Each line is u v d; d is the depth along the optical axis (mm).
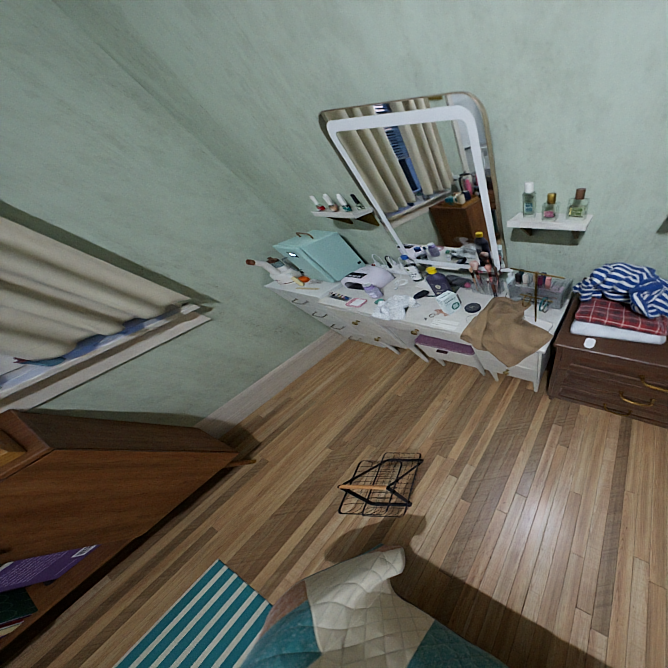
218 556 977
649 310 627
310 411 1447
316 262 1133
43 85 704
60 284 749
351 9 502
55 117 732
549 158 629
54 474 709
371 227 1117
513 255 983
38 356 769
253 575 926
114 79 791
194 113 865
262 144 891
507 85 529
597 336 683
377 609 645
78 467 743
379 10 490
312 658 497
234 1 551
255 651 498
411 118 601
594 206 701
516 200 763
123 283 886
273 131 826
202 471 1029
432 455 1202
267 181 1065
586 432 1225
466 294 1078
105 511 822
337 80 626
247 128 849
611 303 714
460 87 558
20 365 842
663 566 857
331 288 1217
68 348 811
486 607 820
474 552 924
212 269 1132
